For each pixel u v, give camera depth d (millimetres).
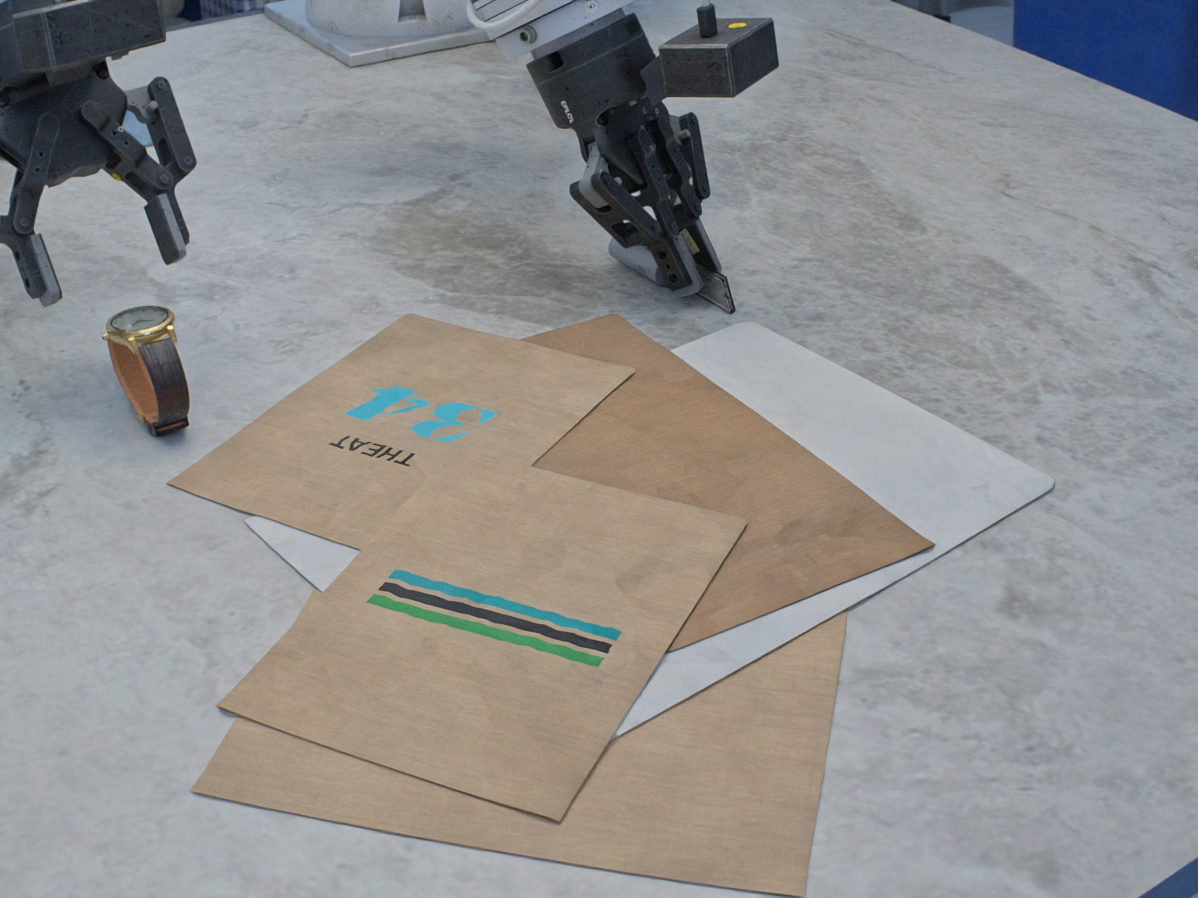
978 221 1114
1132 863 583
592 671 680
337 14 1449
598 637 700
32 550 759
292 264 1043
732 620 713
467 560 748
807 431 856
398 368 915
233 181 1173
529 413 866
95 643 698
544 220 1104
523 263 1043
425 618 712
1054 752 640
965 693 673
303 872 582
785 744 645
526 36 918
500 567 744
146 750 638
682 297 1001
